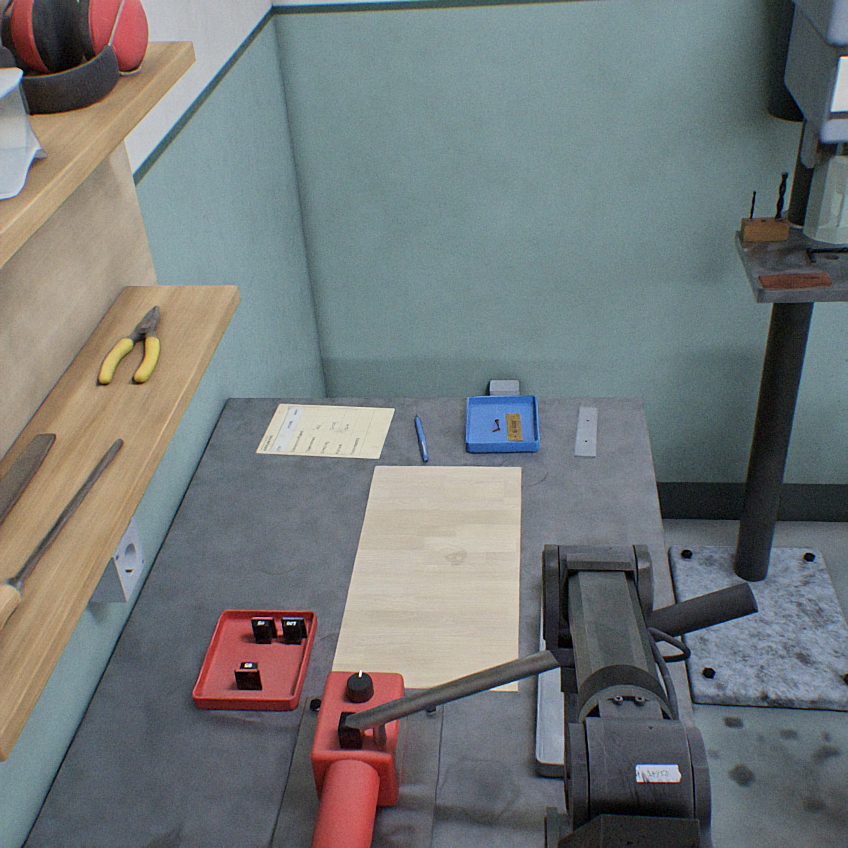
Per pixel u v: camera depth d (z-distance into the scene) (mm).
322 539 1536
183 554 1529
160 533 1556
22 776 1157
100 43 1026
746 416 2693
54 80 961
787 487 2809
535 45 2218
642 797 541
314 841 1040
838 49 1684
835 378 2607
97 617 1340
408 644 1352
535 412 1763
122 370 1184
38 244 1133
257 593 1450
